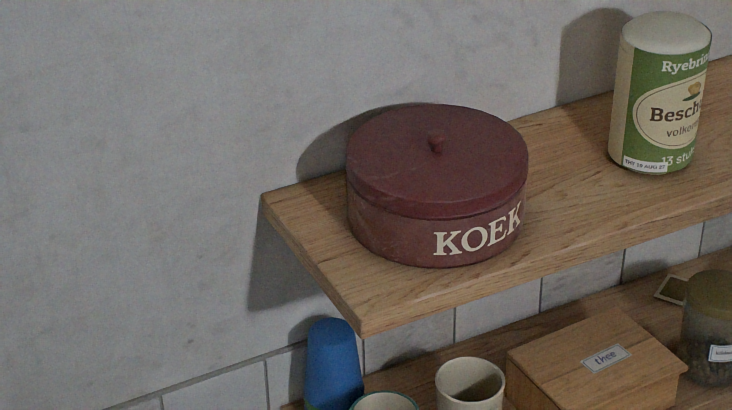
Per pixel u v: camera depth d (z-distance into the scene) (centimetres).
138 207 139.1
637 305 177.6
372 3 139.1
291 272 153.9
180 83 133.5
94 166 134.0
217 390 157.2
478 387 157.6
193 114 136.2
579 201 142.4
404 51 144.4
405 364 169.0
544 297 175.7
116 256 141.2
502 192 130.4
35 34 123.6
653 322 174.6
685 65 137.3
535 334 173.2
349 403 156.4
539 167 148.1
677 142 143.0
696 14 162.0
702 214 142.4
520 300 173.8
